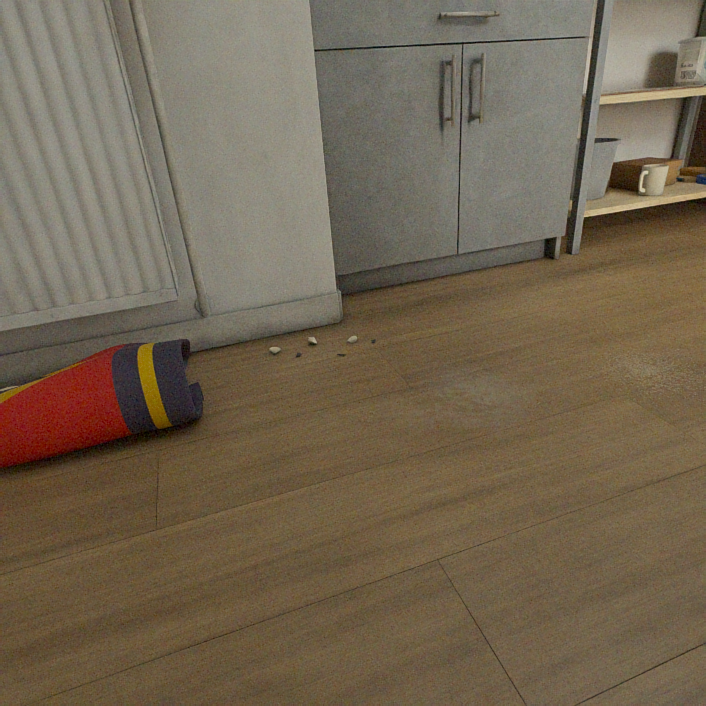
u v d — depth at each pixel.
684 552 0.592
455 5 1.188
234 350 1.181
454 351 1.096
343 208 1.303
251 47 0.978
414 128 1.277
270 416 0.916
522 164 1.422
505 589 0.565
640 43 1.900
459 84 1.269
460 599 0.558
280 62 1.006
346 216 1.315
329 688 0.483
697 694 0.455
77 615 0.574
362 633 0.530
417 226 1.394
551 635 0.514
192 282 1.130
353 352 1.126
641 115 2.034
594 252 1.663
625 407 0.863
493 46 1.257
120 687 0.498
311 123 1.073
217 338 1.192
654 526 0.630
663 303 1.248
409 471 0.755
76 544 0.671
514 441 0.801
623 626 0.517
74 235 0.903
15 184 0.842
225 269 1.142
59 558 0.652
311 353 1.137
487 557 0.606
